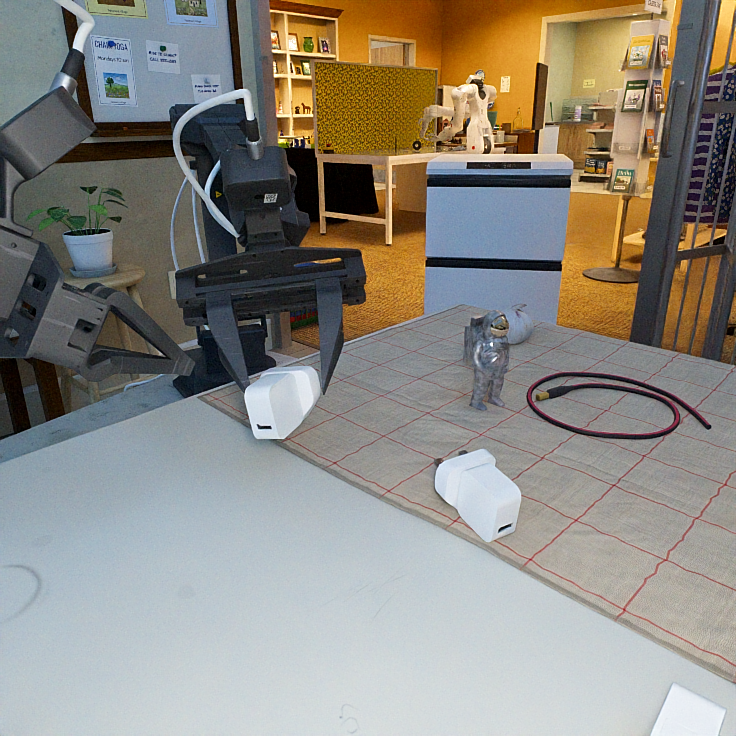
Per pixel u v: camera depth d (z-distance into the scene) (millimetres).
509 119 9066
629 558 400
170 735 290
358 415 597
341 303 464
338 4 7939
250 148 416
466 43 9209
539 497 464
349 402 627
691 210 2831
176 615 361
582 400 624
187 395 1012
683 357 723
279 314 2851
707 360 712
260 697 309
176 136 452
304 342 2982
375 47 10407
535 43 8481
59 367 2230
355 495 474
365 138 5906
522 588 378
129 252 2309
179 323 2538
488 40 8951
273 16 7300
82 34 329
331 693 310
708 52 1264
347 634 346
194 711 302
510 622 352
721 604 361
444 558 404
